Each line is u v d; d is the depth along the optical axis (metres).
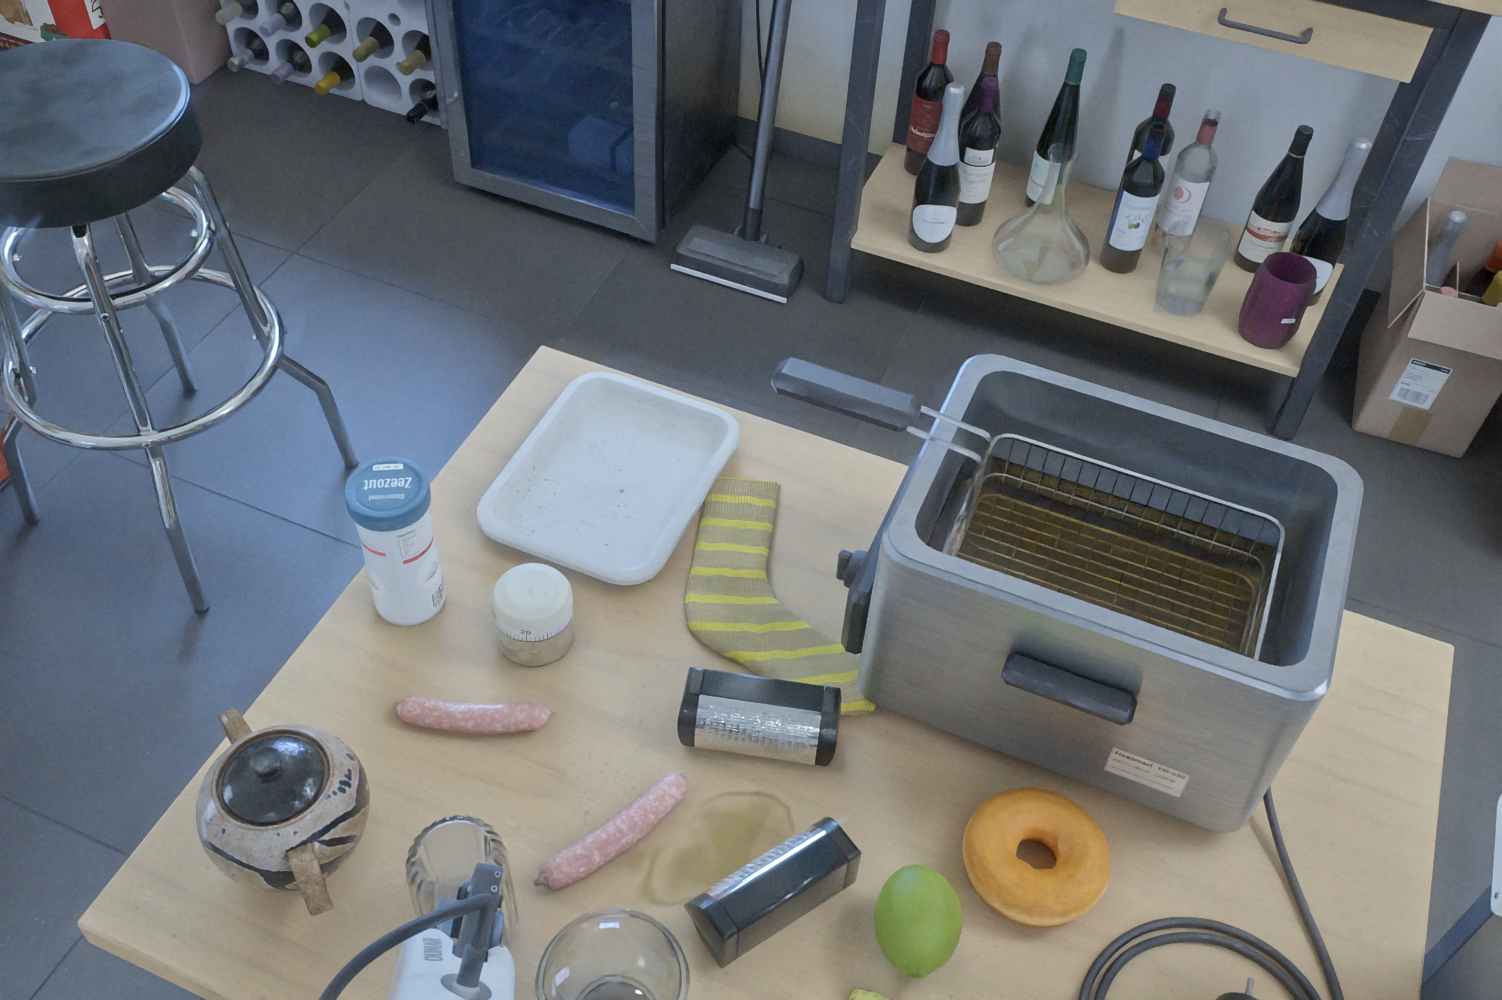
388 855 0.985
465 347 2.678
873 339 2.743
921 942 0.903
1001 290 2.633
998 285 2.627
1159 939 0.959
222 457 2.459
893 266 2.901
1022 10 2.696
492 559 1.170
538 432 1.244
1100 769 1.006
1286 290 2.426
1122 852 1.010
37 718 2.086
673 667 1.103
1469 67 2.441
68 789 2.009
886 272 2.886
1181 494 1.085
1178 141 2.750
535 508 1.206
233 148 3.086
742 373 2.661
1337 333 2.406
